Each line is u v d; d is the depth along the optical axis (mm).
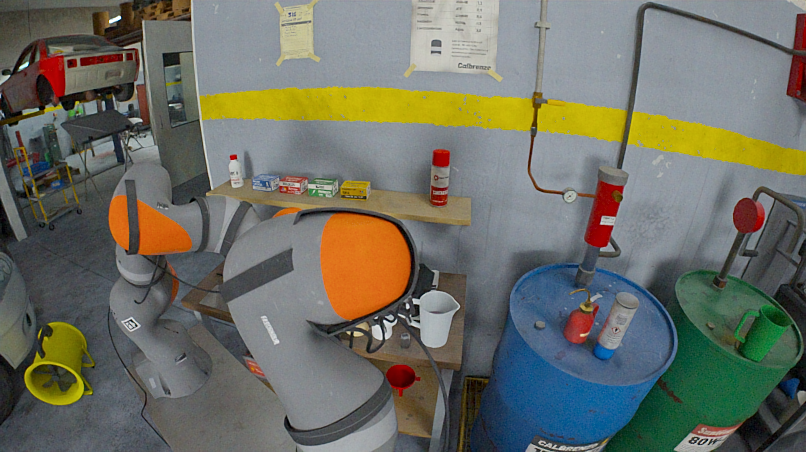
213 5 1122
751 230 802
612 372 710
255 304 310
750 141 926
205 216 613
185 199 4142
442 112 1159
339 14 1075
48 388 1083
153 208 531
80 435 1040
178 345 832
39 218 3017
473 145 1186
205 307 1115
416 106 1167
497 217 1279
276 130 1302
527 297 1026
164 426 713
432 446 1273
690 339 811
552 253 1297
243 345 1946
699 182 1048
